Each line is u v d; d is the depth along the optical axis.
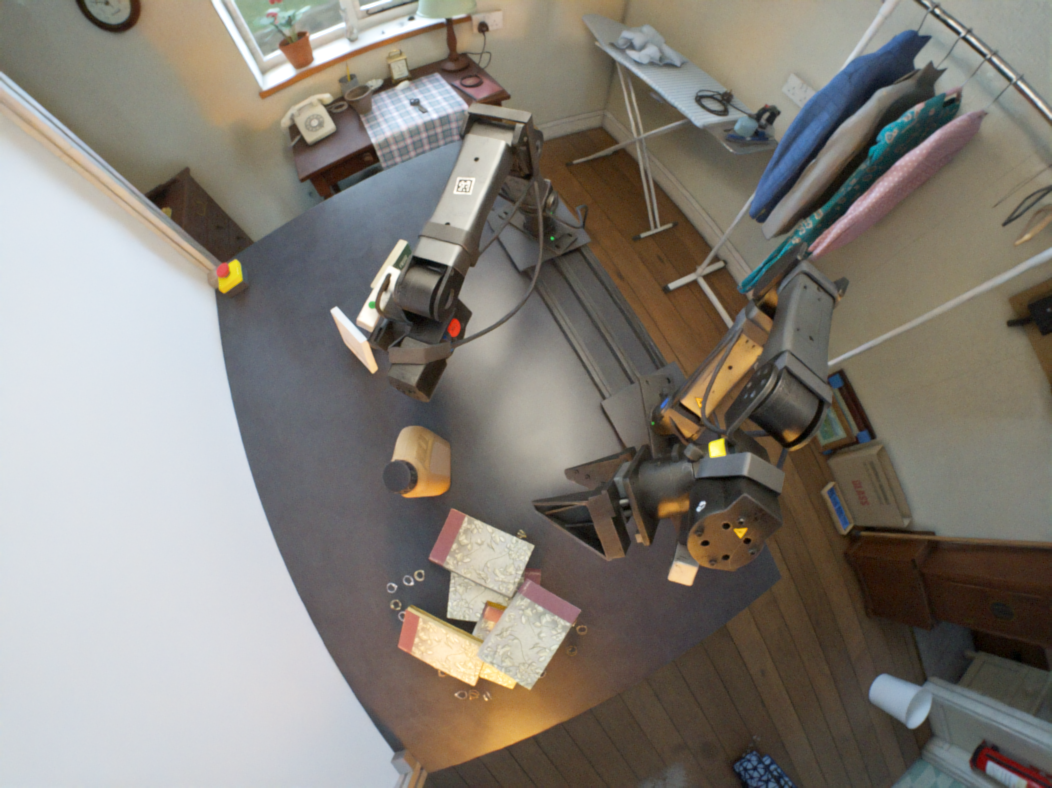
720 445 0.317
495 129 0.386
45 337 0.264
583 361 0.755
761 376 0.286
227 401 0.703
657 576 0.677
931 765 1.152
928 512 1.170
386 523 0.682
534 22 1.268
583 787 1.236
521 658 0.542
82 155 0.327
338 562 0.657
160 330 0.530
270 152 1.250
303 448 0.708
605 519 0.320
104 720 0.167
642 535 0.324
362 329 0.775
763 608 1.481
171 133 0.866
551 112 1.900
